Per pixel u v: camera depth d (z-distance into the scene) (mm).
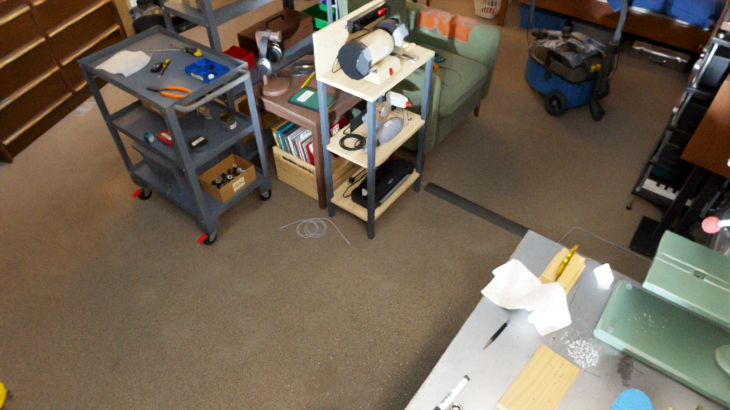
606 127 2981
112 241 2336
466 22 2693
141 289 2141
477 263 2243
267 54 2205
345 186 2416
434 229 2390
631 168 2711
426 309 2071
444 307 2077
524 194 2563
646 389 939
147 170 2443
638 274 2195
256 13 4124
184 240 2341
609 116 3064
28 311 2057
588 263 1159
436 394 936
